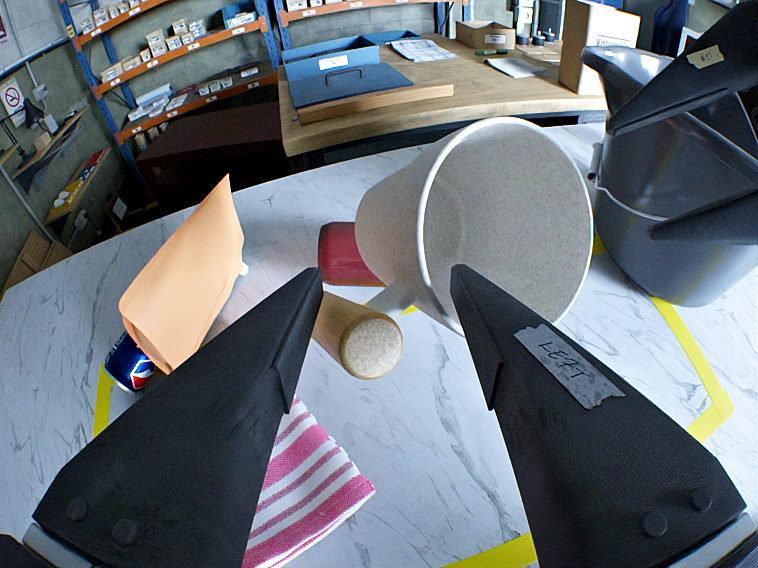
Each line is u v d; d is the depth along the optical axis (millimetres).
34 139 1222
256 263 445
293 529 228
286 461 274
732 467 188
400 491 259
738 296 318
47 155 1308
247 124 1505
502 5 2242
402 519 242
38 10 956
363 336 102
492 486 251
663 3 1421
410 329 362
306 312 97
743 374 249
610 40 639
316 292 113
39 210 1294
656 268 302
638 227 301
